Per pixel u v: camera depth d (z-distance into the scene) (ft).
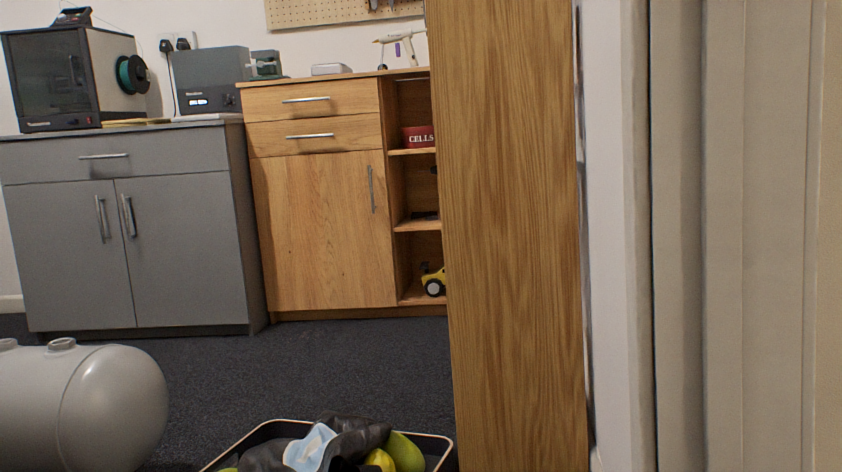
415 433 4.434
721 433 1.939
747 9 1.760
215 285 7.331
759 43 1.771
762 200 1.842
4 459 3.887
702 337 1.925
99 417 3.799
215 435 5.049
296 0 8.109
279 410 5.401
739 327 1.875
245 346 7.112
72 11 7.447
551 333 3.865
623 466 2.829
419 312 7.699
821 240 1.995
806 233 1.860
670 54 1.805
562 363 3.889
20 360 4.067
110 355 4.013
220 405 5.604
